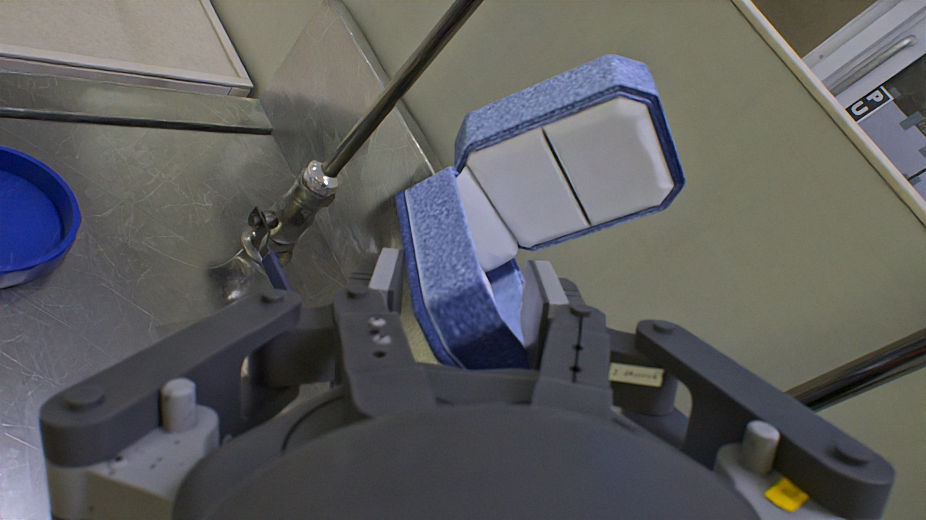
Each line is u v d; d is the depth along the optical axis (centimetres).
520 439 5.3
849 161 38.4
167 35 69.3
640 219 46.8
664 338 13.7
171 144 58.8
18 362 40.2
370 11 62.1
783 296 41.3
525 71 51.8
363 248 61.6
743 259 42.6
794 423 10.8
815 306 40.2
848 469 9.7
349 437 5.6
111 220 50.2
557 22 49.6
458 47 55.8
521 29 51.7
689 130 44.1
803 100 39.6
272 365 13.7
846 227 38.8
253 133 67.5
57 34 59.4
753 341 42.7
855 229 38.5
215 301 52.2
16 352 40.5
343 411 10.1
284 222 54.7
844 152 38.5
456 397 10.8
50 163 49.6
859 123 320.7
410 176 56.9
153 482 9.0
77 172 50.7
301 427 9.5
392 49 60.7
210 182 59.2
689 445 12.6
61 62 57.5
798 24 325.1
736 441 11.6
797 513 9.7
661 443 10.0
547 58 50.5
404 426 5.5
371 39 62.4
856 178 38.2
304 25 68.4
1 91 49.8
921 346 28.2
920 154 306.7
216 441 10.5
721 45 42.3
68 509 9.3
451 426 5.4
